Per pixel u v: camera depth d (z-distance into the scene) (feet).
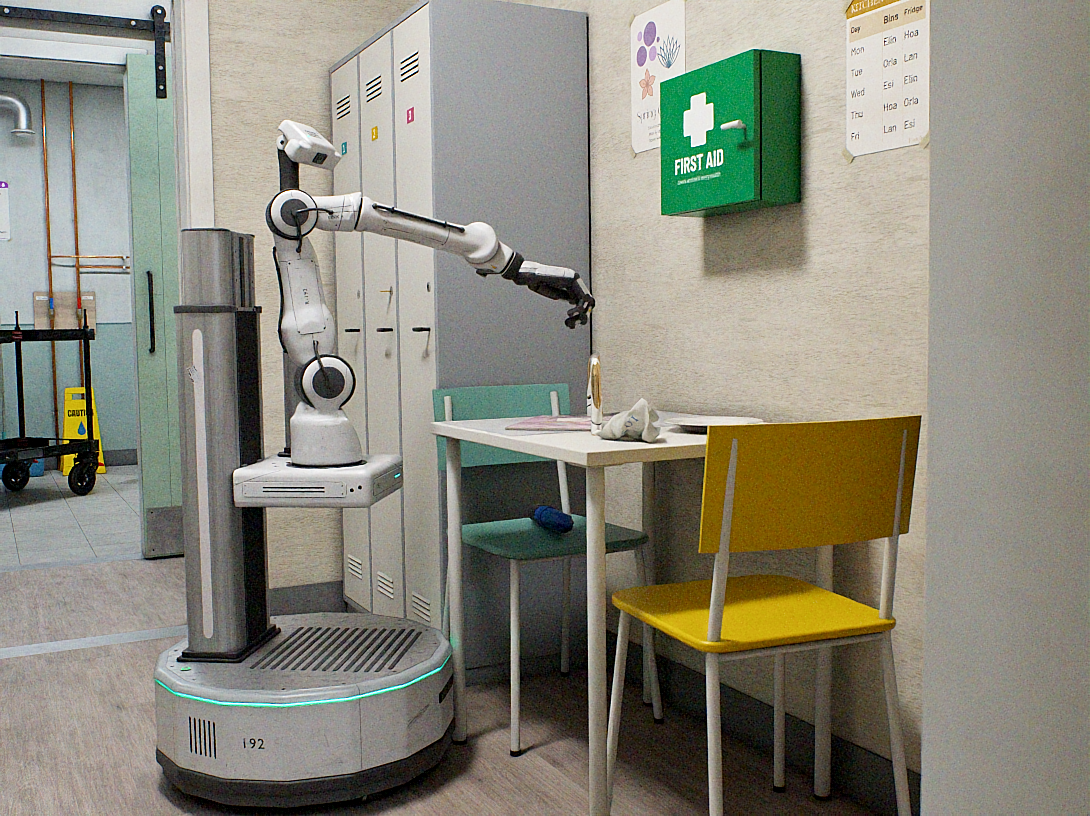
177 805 7.262
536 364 9.747
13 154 24.600
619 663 6.754
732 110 7.401
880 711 6.971
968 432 2.069
